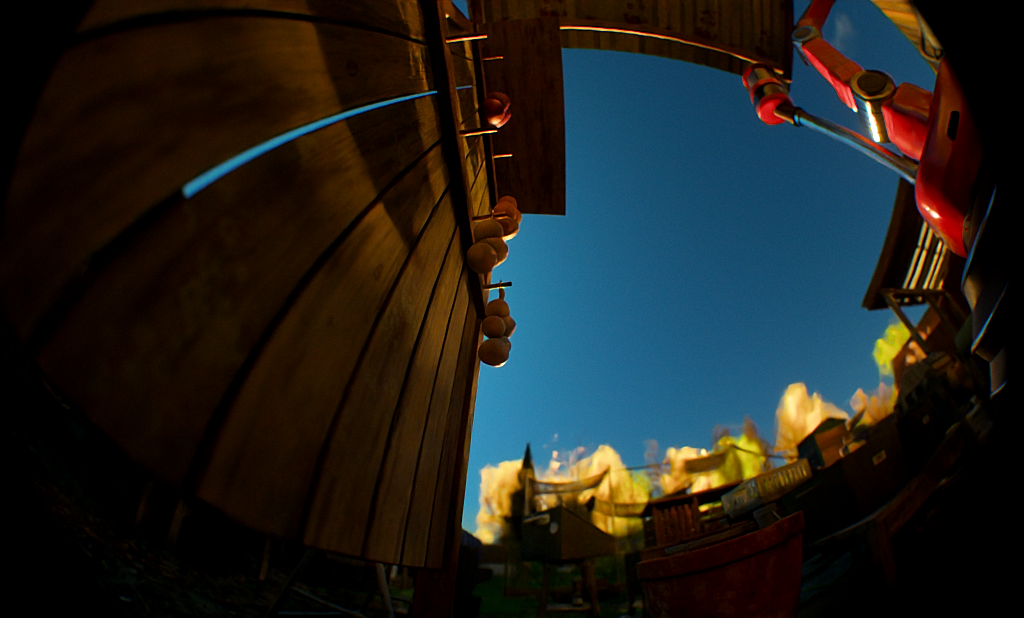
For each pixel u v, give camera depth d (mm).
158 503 756
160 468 56
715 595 339
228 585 711
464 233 629
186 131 69
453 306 563
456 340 571
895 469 296
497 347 577
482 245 494
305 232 170
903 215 1137
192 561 675
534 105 1121
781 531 349
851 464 408
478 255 489
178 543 761
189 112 67
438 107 453
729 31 808
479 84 848
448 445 475
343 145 203
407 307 346
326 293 195
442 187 494
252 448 113
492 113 711
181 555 643
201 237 90
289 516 125
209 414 90
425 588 336
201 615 301
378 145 262
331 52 159
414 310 368
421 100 370
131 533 389
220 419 99
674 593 414
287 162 144
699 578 390
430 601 319
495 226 526
